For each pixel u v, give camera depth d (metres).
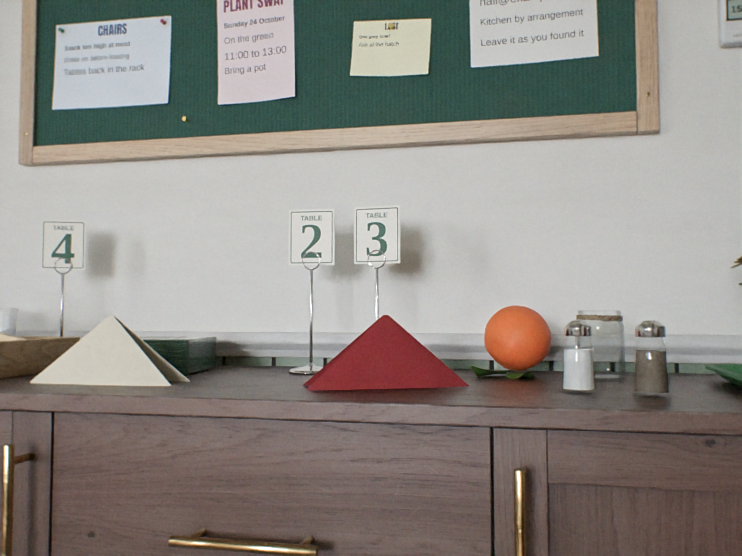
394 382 0.893
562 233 1.203
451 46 1.247
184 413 0.815
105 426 0.850
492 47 1.228
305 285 1.298
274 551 0.751
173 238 1.361
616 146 1.191
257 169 1.330
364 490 0.777
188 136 1.349
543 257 1.208
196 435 0.824
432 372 0.909
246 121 1.325
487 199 1.233
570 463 0.732
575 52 1.196
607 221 1.188
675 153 1.170
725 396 0.821
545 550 0.733
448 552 0.754
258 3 1.329
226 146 1.320
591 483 0.726
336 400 0.786
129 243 1.381
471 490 0.752
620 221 1.183
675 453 0.710
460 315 1.234
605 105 1.184
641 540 0.720
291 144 1.292
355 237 1.126
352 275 1.280
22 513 0.869
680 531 0.713
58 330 1.406
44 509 0.862
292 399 0.795
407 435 0.770
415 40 1.259
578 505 0.735
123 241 1.384
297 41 1.310
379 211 1.115
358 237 1.124
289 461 0.797
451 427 0.760
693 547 0.709
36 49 1.427
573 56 1.197
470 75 1.237
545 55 1.209
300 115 1.302
